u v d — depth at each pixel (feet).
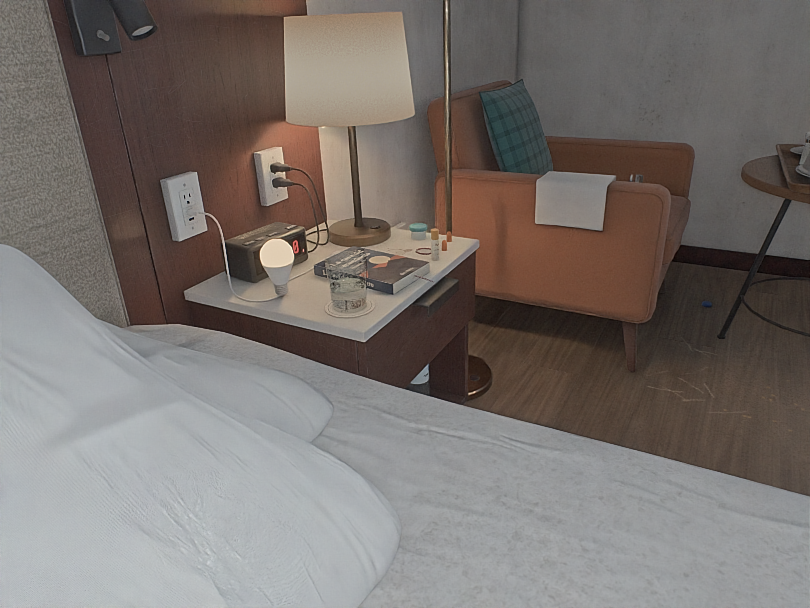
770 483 4.709
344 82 3.874
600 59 8.336
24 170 2.818
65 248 3.059
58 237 3.016
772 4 7.214
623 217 5.558
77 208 3.087
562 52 8.535
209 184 3.994
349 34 3.786
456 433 2.309
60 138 2.953
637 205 5.460
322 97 3.923
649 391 5.902
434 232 4.140
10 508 1.074
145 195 3.577
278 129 4.487
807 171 5.344
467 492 2.013
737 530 1.827
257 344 3.067
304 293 3.809
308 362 2.874
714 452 5.061
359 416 2.428
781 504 1.931
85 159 3.096
